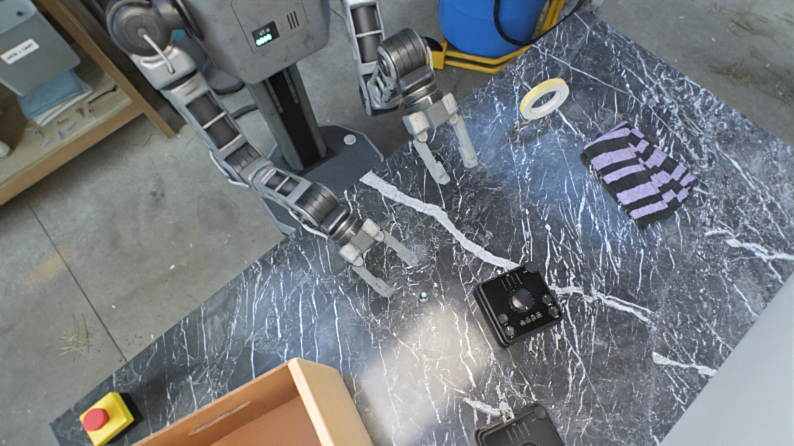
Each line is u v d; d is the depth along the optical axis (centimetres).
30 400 156.8
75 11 179.6
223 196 188.1
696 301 86.7
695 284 88.1
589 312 86.3
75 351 163.4
